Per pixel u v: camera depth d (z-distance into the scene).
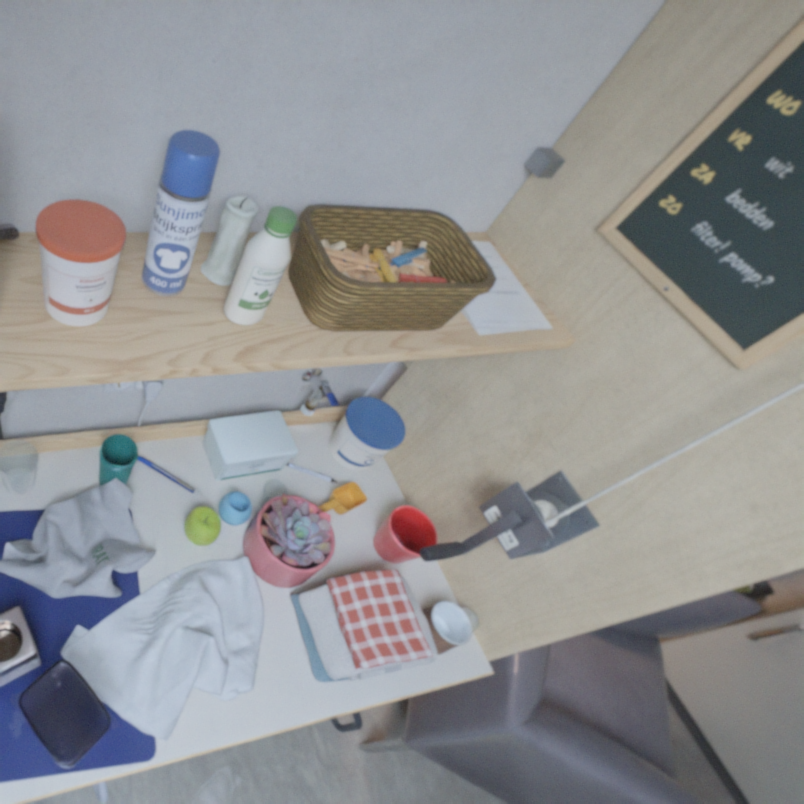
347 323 0.742
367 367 1.301
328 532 1.055
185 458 1.216
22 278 0.717
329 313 0.726
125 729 0.890
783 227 0.612
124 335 0.690
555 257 0.871
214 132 0.715
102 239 0.605
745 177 0.639
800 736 1.644
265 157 0.763
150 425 1.197
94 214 0.628
